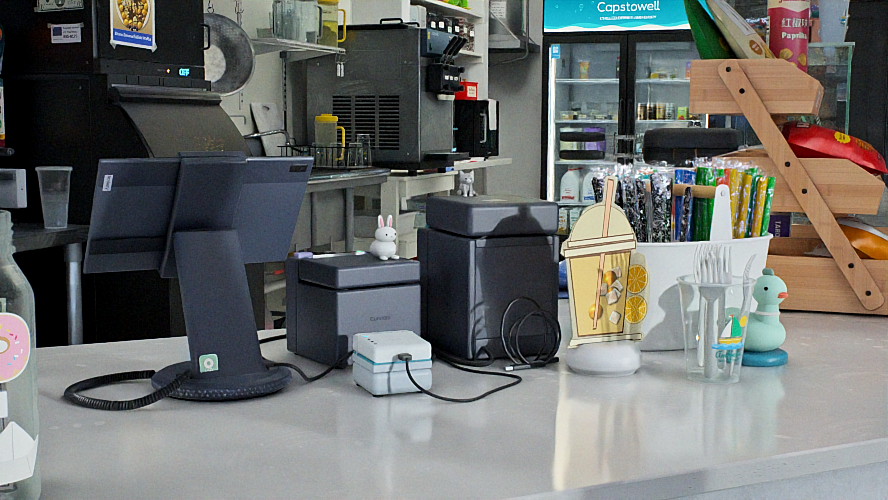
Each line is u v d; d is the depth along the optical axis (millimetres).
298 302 1475
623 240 1415
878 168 1829
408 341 1293
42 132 3296
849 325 1744
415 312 1468
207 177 1306
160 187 1301
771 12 2032
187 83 3603
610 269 1411
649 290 1519
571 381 1357
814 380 1369
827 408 1235
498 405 1241
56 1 3235
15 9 3284
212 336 1293
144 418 1179
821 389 1323
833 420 1185
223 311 1310
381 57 5933
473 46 8397
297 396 1276
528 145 9170
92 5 3204
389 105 5947
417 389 1288
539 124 9123
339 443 1091
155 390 1301
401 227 6252
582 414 1204
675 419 1186
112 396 1272
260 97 5844
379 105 5966
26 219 3346
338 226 5459
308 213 5141
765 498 1083
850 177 1812
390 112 5950
